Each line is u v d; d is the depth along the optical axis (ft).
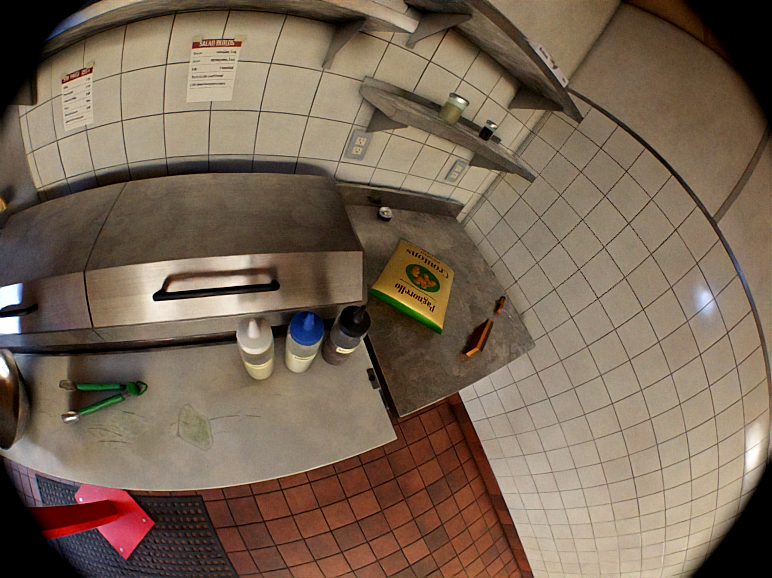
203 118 1.488
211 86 1.263
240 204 1.466
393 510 3.308
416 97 2.105
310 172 2.595
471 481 4.130
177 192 1.280
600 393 2.380
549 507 2.663
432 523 3.296
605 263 2.365
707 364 0.945
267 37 1.119
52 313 0.489
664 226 1.531
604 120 1.866
